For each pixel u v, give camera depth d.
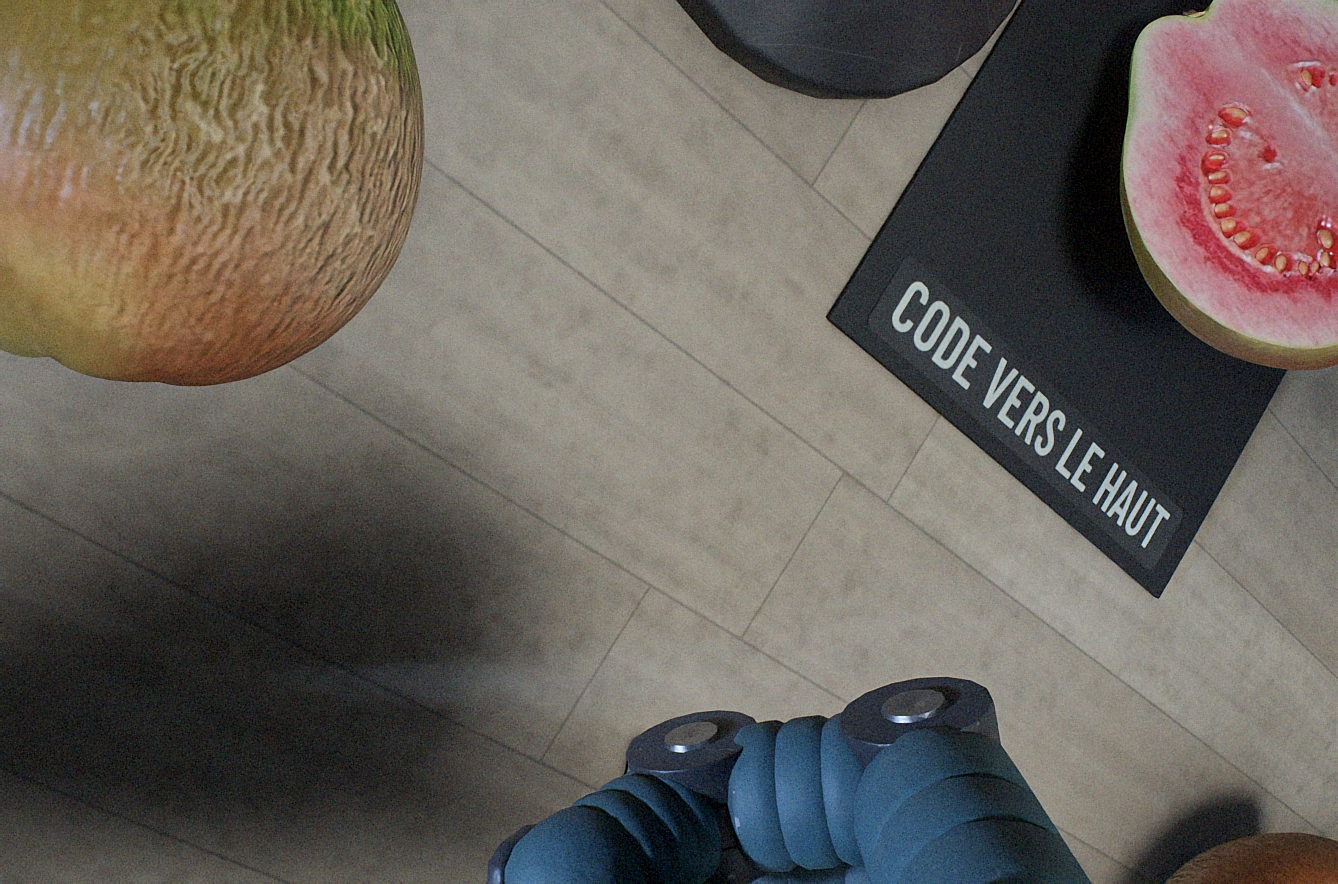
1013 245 0.290
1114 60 0.292
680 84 0.245
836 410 0.279
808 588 0.286
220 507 0.221
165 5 0.158
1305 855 0.337
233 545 0.224
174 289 0.169
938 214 0.278
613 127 0.240
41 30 0.154
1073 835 0.350
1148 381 0.321
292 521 0.228
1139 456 0.325
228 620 0.226
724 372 0.263
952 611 0.308
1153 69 0.279
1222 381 0.335
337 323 0.197
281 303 0.180
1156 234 0.268
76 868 0.223
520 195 0.235
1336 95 0.270
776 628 0.284
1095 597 0.331
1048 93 0.285
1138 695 0.349
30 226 0.161
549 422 0.248
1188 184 0.270
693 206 0.252
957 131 0.276
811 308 0.270
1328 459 0.368
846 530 0.287
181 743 0.227
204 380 0.190
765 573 0.279
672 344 0.256
